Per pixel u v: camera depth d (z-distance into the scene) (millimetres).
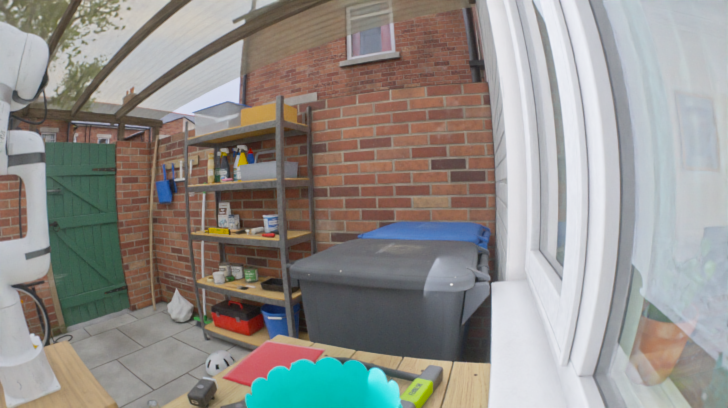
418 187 1900
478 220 1786
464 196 1806
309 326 922
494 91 1208
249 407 320
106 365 1527
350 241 1230
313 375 431
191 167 2550
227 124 2418
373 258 907
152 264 2751
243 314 2151
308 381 428
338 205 2100
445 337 770
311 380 429
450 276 739
